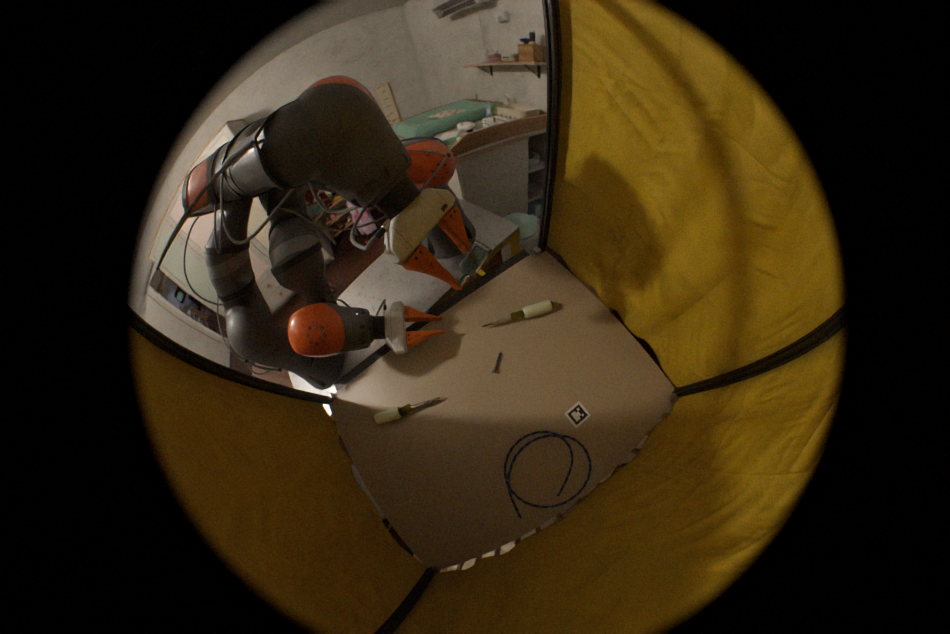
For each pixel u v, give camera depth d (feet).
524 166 3.756
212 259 0.637
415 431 1.606
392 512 1.303
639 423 1.405
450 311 2.013
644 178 0.844
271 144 0.289
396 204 0.750
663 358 1.513
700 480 0.530
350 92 0.358
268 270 4.755
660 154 0.658
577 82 0.664
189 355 0.394
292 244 1.058
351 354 2.329
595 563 0.526
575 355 1.717
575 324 1.824
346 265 6.337
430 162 1.528
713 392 0.949
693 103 0.288
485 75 3.060
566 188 1.436
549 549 0.868
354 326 1.380
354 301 2.643
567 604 0.323
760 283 0.486
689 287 0.963
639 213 1.034
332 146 0.440
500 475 1.405
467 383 1.731
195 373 0.443
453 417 1.629
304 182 0.477
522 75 2.544
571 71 0.616
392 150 0.595
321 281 1.435
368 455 1.536
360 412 1.706
